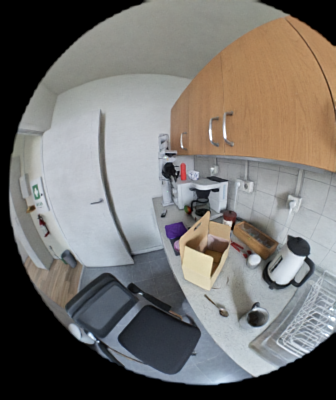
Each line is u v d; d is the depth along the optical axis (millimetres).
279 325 108
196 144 646
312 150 156
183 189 985
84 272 663
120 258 1064
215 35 287
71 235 640
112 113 780
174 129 1020
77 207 681
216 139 469
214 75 360
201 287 354
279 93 175
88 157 664
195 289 343
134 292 381
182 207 1031
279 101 187
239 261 482
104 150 871
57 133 332
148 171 1215
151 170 1230
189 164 1455
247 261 454
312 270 176
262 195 641
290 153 210
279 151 237
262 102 233
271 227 593
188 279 378
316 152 148
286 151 219
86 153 641
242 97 287
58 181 480
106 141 855
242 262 473
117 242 1012
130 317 430
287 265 270
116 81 620
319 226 313
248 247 572
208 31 241
